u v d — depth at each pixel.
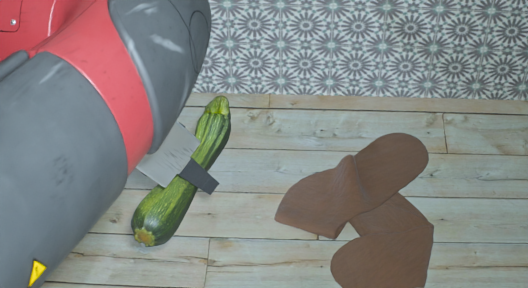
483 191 1.060
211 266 1.000
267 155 1.108
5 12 0.457
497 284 0.970
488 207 1.043
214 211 1.052
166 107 0.414
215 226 1.037
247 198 1.063
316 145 1.117
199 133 0.811
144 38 0.402
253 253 1.010
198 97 1.179
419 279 0.968
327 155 1.105
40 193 0.339
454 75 1.134
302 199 1.054
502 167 1.084
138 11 0.409
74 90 0.365
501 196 1.053
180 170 0.673
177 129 0.640
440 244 1.010
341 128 1.135
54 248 0.350
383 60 1.122
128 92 0.390
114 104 0.382
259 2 1.062
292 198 1.056
